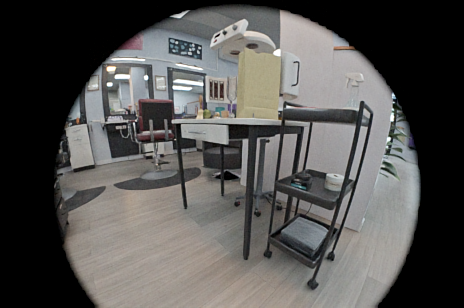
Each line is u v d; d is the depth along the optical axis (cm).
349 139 112.4
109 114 293.3
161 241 110.1
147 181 218.1
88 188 192.7
